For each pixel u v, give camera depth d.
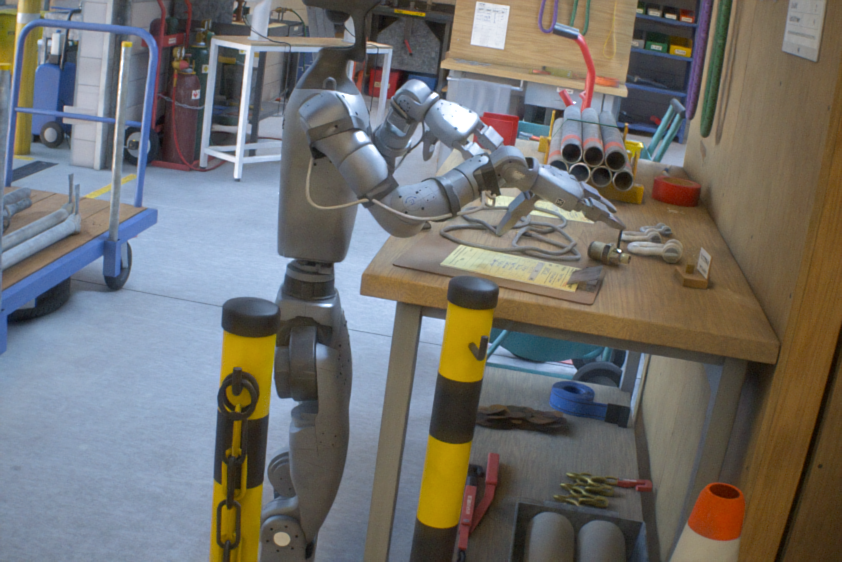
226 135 7.470
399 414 1.741
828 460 1.590
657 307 1.647
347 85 1.729
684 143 10.403
